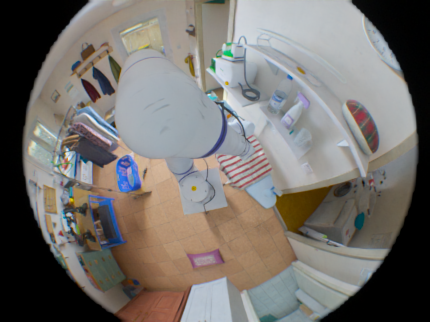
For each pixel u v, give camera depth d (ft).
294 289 2.172
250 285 2.980
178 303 1.327
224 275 3.418
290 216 4.823
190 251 4.037
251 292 2.661
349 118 0.668
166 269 3.317
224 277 3.349
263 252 4.028
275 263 3.619
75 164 3.214
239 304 1.513
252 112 3.516
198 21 3.034
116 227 3.639
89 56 1.594
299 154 1.865
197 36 3.858
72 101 2.628
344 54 0.472
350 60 0.443
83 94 3.199
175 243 4.165
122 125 0.282
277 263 3.603
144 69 0.296
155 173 5.657
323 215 3.613
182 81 0.336
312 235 3.118
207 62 5.924
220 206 2.646
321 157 1.727
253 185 2.830
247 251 4.106
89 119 1.969
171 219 4.713
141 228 4.269
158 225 4.495
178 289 2.644
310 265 2.263
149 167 5.775
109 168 5.505
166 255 3.769
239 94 2.446
